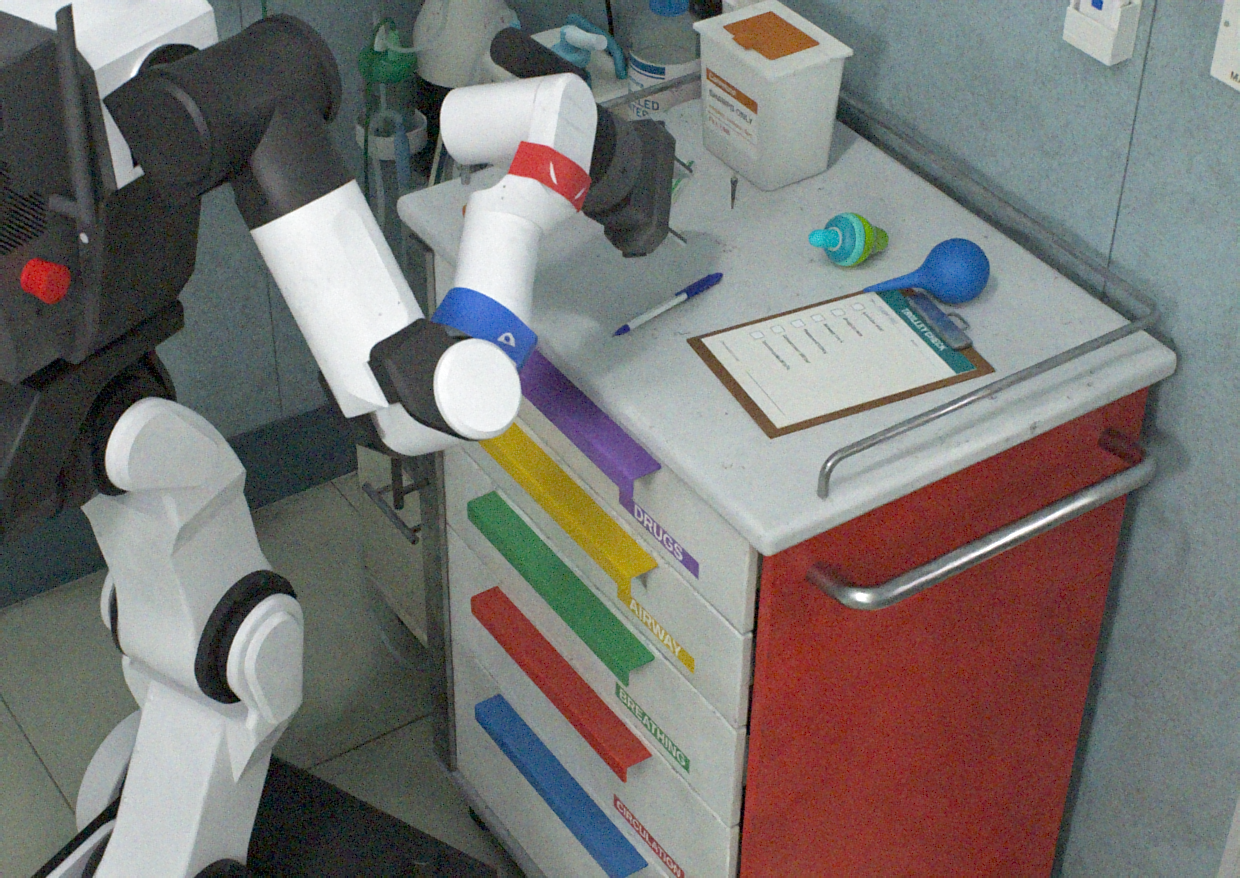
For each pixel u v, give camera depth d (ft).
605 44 8.180
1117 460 7.010
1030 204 7.273
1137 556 7.426
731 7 8.121
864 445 6.183
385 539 9.715
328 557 10.721
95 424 6.301
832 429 6.451
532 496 7.116
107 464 6.340
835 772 7.044
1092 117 6.876
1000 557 6.922
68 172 5.629
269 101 5.352
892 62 7.642
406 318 5.522
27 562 10.347
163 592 7.066
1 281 5.555
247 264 10.187
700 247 7.201
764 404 6.518
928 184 7.523
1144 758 7.776
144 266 5.971
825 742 6.915
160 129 5.278
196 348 10.279
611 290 7.002
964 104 7.387
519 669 8.013
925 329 6.826
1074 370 6.690
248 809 7.825
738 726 6.701
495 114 5.929
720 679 6.674
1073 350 6.538
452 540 8.140
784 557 6.271
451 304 5.754
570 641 7.535
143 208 5.820
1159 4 6.469
